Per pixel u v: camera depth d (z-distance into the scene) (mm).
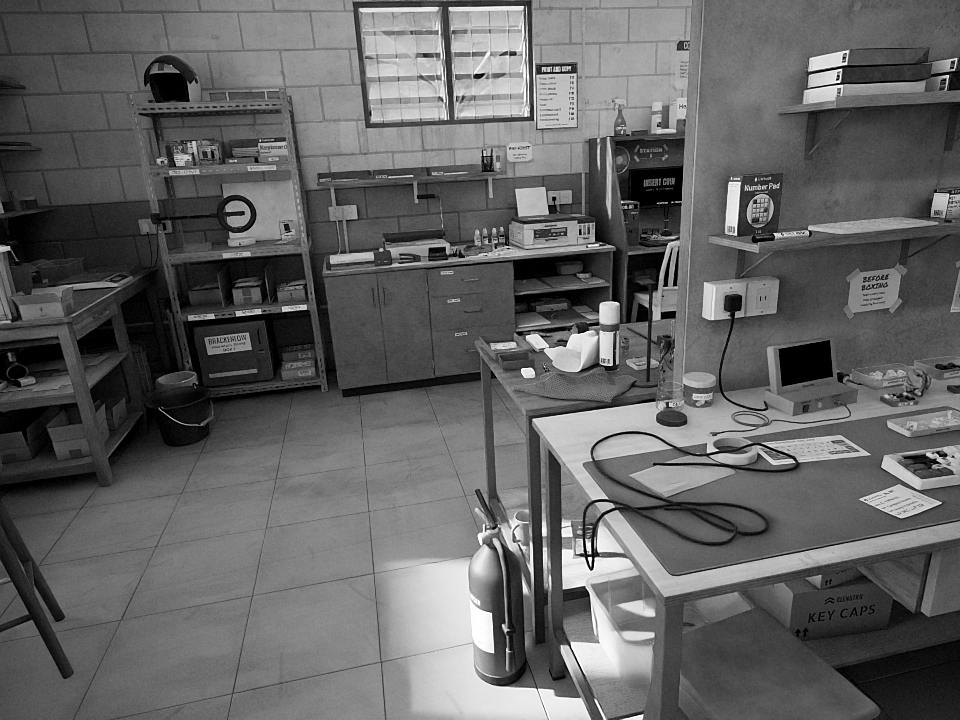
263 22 3553
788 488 1130
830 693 1065
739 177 1362
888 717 1515
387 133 3868
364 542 2310
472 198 4100
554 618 1604
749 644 1175
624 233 3780
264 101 3301
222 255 3479
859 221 1451
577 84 4008
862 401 1484
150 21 3438
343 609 1973
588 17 3924
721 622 1232
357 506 2553
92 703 1680
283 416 3503
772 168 1435
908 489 1105
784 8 1332
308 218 3916
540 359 1906
